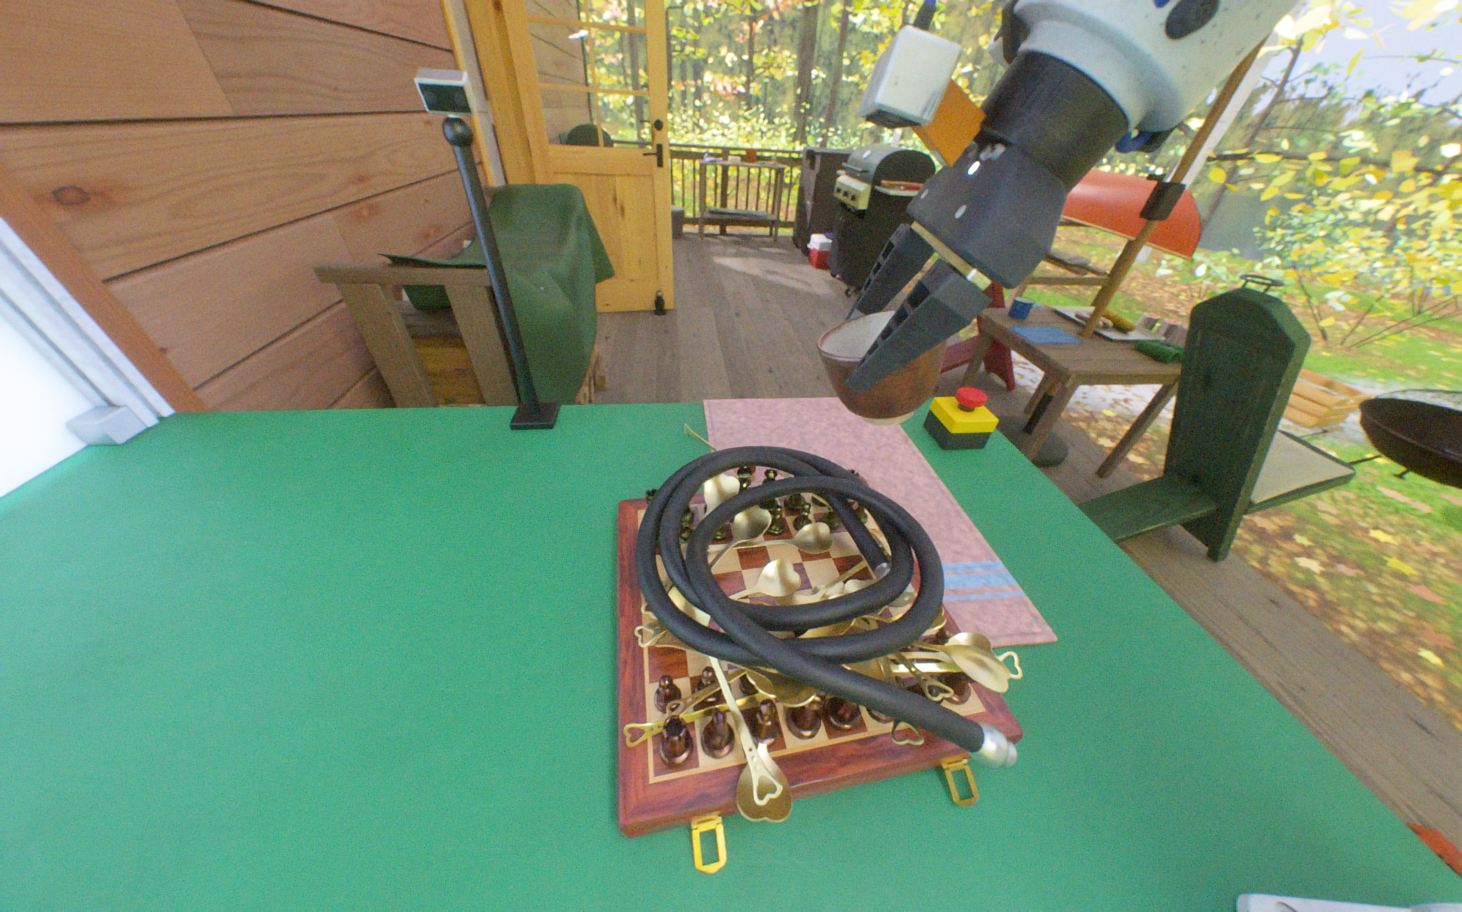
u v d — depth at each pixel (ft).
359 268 3.244
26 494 1.630
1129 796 1.078
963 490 1.945
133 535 1.514
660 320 10.942
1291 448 5.096
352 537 1.559
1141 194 10.228
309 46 3.417
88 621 1.272
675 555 1.172
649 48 8.285
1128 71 0.565
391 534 1.579
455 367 3.967
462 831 0.958
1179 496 5.332
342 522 1.609
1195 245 9.619
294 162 3.243
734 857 0.950
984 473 2.048
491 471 1.870
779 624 0.979
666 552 1.186
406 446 1.968
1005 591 1.517
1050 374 5.843
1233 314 3.871
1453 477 5.912
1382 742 4.045
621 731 1.039
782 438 2.154
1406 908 0.925
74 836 0.918
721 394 8.287
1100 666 1.337
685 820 0.945
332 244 3.582
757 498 1.410
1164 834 1.023
